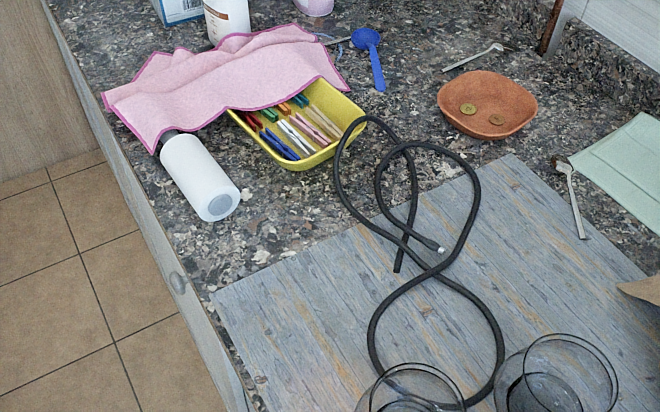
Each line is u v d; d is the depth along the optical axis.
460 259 0.640
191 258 0.636
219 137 0.757
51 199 1.859
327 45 0.878
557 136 0.767
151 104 0.737
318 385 0.547
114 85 0.819
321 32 0.908
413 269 0.630
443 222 0.672
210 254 0.640
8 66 1.653
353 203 0.689
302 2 0.922
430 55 0.874
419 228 0.666
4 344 1.541
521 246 0.652
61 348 1.537
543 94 0.820
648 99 0.767
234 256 0.639
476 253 0.645
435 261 0.637
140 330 1.573
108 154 1.629
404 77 0.841
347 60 0.864
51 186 1.893
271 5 0.953
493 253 0.645
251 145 0.748
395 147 0.730
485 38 0.904
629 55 0.781
